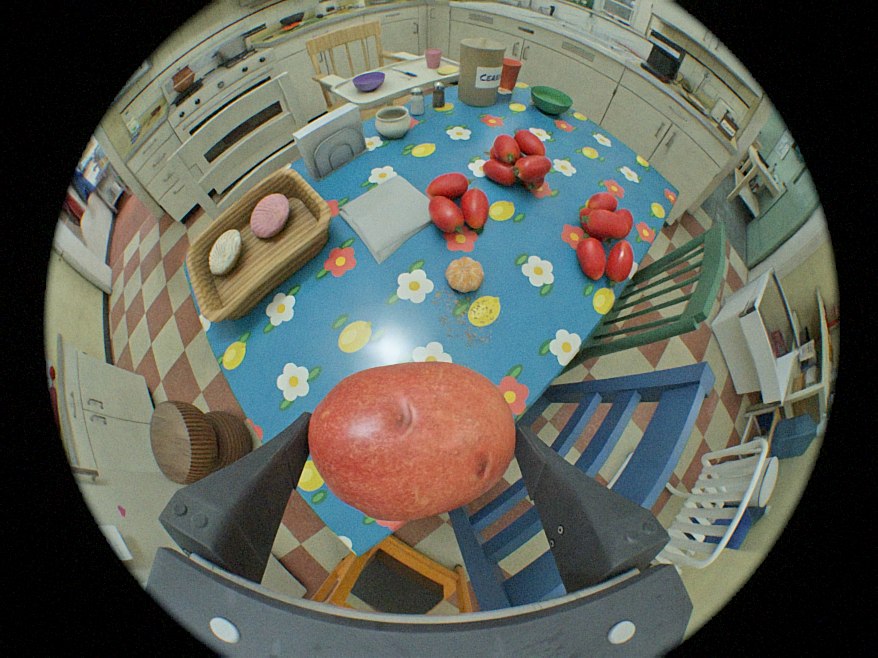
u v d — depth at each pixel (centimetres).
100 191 107.9
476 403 9.8
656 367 121.7
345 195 54.0
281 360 43.1
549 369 43.8
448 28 135.1
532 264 49.6
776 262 102.0
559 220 53.2
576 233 52.4
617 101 108.2
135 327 120.3
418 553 85.3
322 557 91.3
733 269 147.4
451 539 97.4
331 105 98.5
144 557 20.4
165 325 122.0
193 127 91.5
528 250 50.5
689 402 25.0
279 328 44.8
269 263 48.2
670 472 21.8
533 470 9.2
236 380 41.6
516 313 46.6
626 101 103.5
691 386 26.4
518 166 47.7
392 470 8.2
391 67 76.0
